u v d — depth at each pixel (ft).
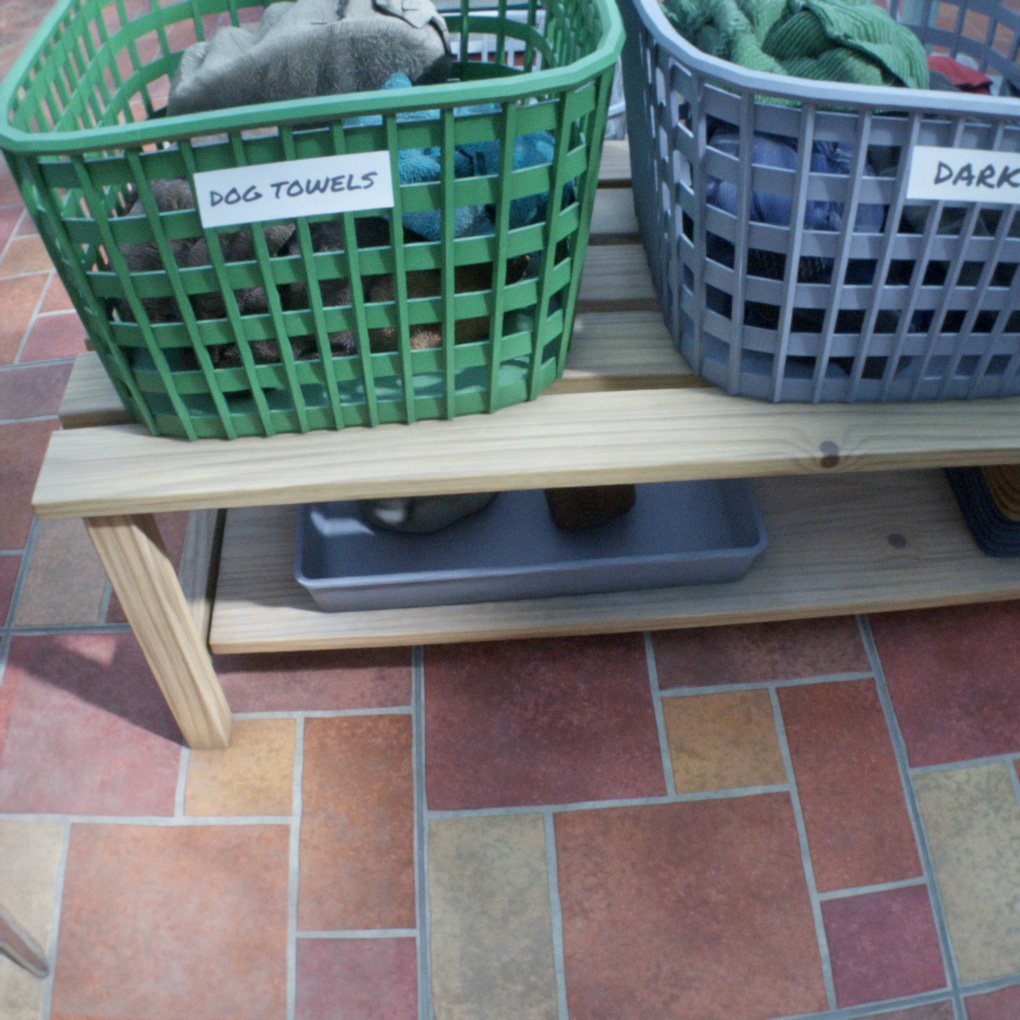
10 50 7.267
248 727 3.383
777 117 1.933
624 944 2.884
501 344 2.398
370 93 1.831
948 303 2.283
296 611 3.258
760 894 2.961
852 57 2.255
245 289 2.599
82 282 2.140
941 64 2.691
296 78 2.693
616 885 3.005
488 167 2.350
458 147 2.358
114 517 2.524
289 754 3.318
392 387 2.603
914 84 2.334
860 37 2.302
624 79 2.769
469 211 2.326
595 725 3.361
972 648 3.480
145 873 3.043
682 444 2.479
